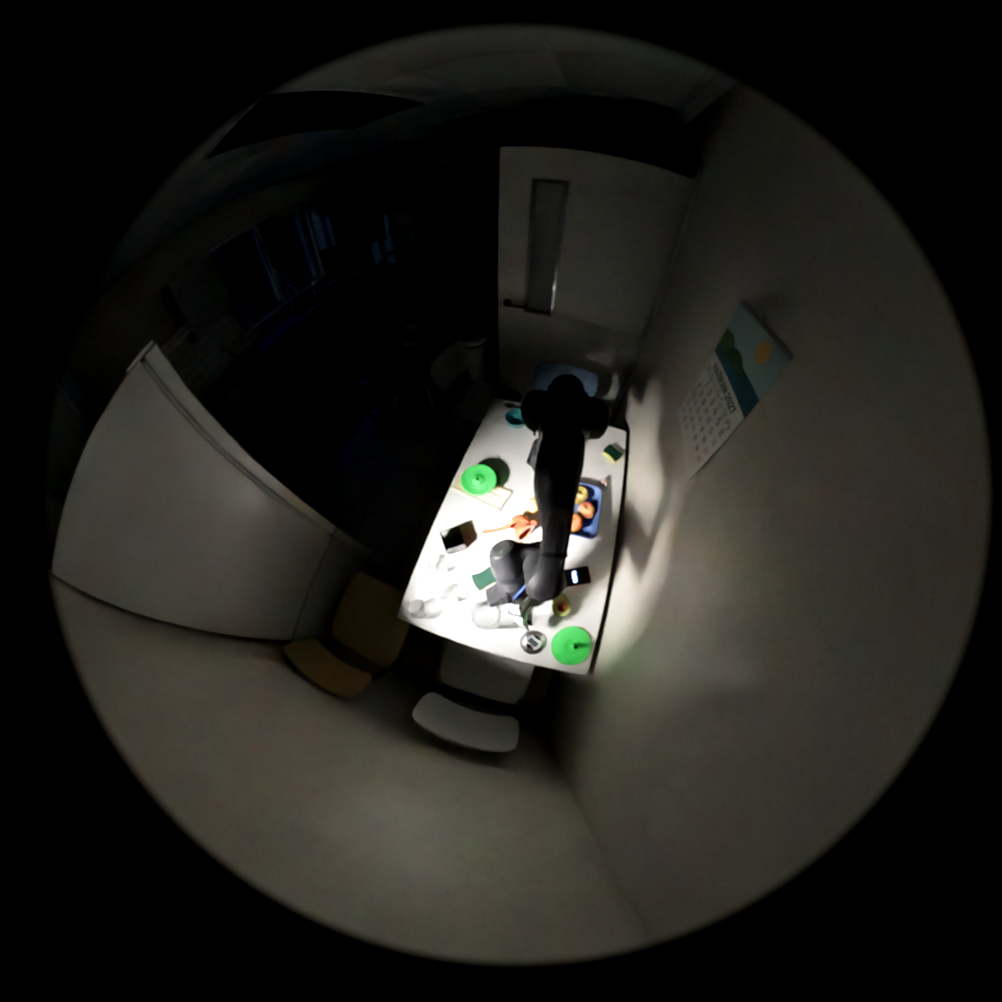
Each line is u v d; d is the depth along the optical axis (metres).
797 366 0.260
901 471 0.077
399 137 0.790
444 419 2.324
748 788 0.108
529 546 0.701
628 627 0.743
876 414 0.111
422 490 1.986
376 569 1.650
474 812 0.341
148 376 0.170
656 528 0.785
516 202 0.870
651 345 1.248
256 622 0.679
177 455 0.330
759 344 0.362
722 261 0.465
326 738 0.420
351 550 1.334
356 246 2.342
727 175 0.253
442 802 0.352
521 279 1.311
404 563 1.722
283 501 0.814
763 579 0.295
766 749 0.131
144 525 0.229
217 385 1.384
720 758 0.190
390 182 1.502
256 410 1.776
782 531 0.280
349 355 2.874
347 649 1.323
